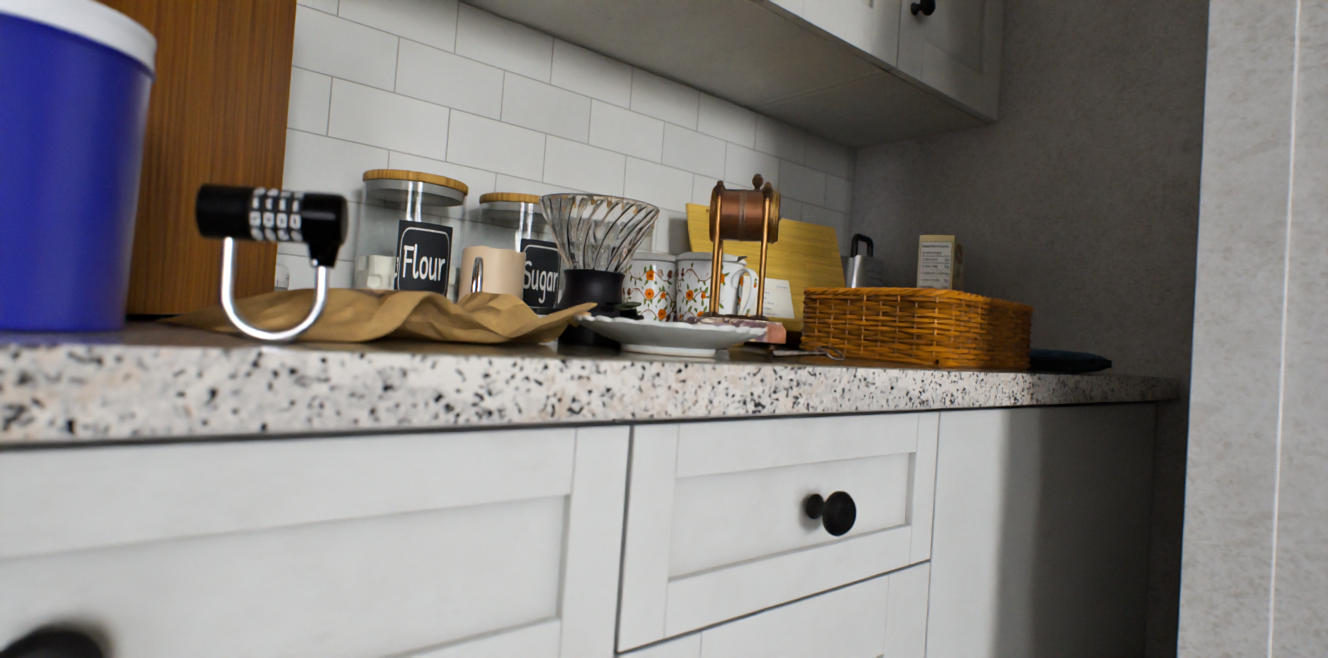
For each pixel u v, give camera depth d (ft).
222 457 0.966
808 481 1.831
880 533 2.008
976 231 4.434
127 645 0.924
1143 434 3.479
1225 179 1.876
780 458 1.718
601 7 3.163
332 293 1.414
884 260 4.932
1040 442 2.695
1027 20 4.286
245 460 0.984
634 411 1.309
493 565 1.259
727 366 1.463
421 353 1.087
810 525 1.840
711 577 1.576
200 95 1.634
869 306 2.636
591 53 3.663
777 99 4.222
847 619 1.913
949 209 4.585
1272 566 1.746
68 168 0.957
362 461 1.085
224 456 0.967
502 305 1.831
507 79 3.360
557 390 1.200
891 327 2.651
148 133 1.469
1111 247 3.840
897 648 2.077
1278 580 1.751
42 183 0.933
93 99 0.979
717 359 1.637
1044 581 2.749
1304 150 1.774
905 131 4.671
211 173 1.699
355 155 2.925
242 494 0.982
